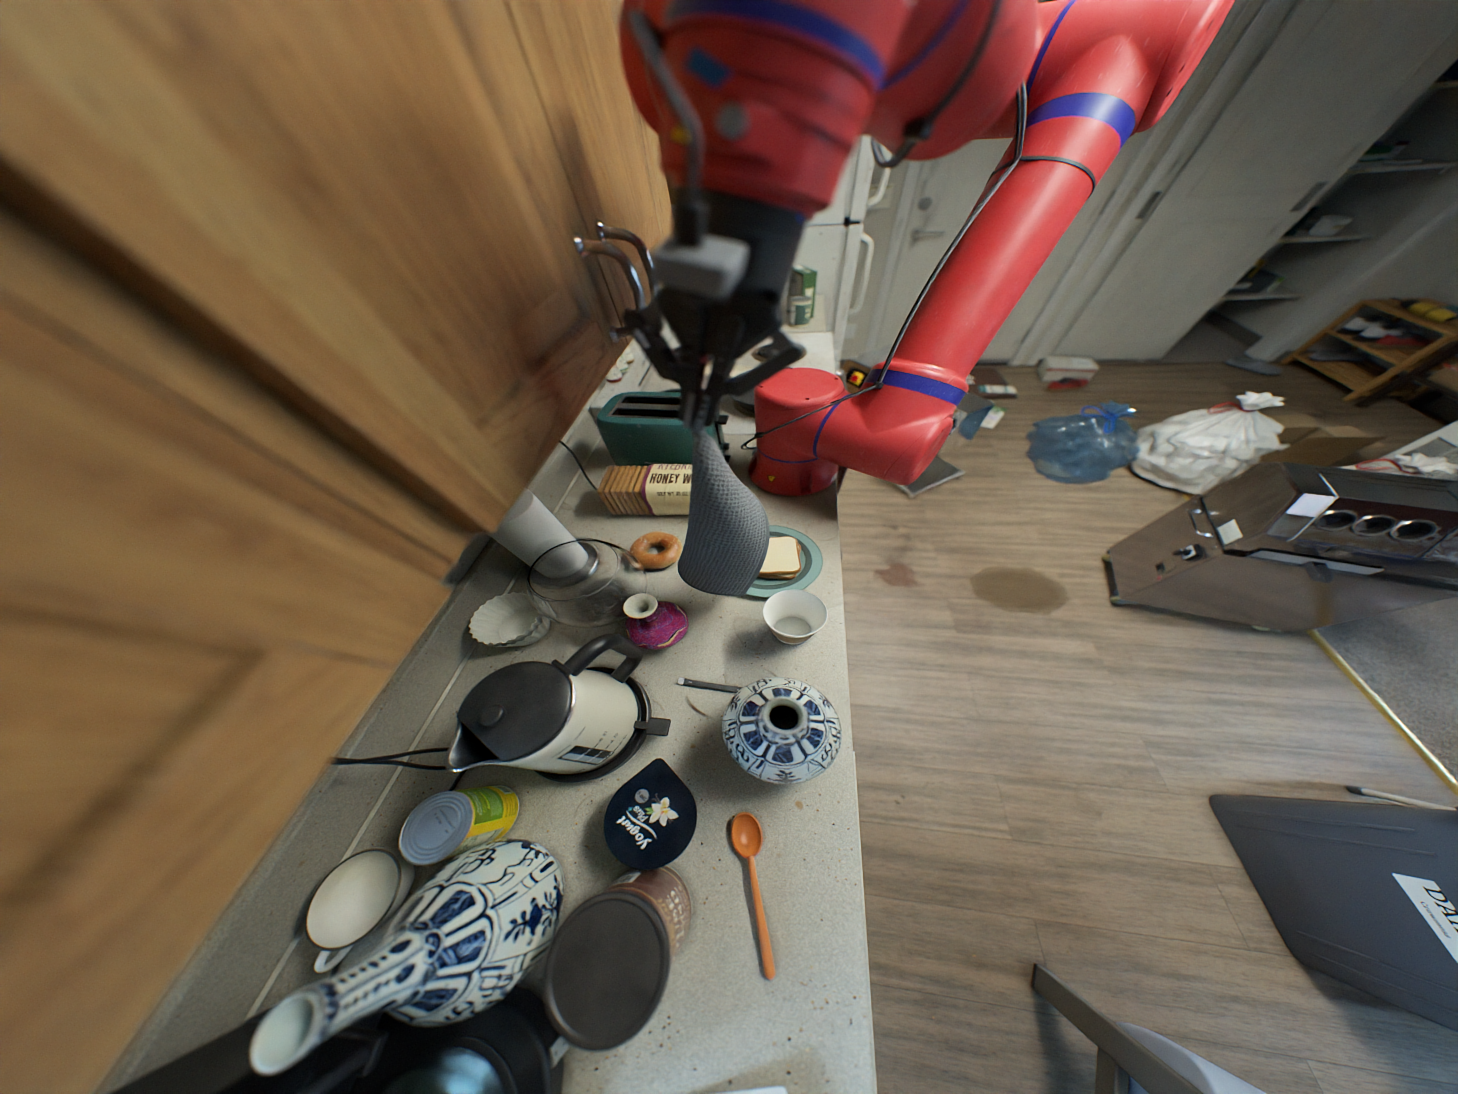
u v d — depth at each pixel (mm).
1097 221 2069
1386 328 2227
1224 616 1387
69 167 109
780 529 807
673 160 193
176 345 143
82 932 119
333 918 442
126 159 118
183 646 140
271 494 172
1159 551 1377
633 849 444
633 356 1228
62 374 121
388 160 194
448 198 228
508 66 265
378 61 187
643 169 498
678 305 262
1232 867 1027
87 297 125
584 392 386
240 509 147
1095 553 1710
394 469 215
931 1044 873
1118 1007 889
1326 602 1186
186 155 130
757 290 235
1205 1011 877
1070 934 968
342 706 186
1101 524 1815
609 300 426
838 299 1769
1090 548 1730
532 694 421
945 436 686
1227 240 2116
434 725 605
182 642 139
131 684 129
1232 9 1472
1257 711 1263
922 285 2430
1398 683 1288
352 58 176
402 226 202
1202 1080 609
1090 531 1792
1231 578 1218
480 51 245
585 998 324
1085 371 2545
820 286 1725
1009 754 1232
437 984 313
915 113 241
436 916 338
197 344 148
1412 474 1445
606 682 527
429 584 228
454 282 235
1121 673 1370
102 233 116
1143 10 435
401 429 207
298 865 452
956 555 1755
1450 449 1532
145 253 123
